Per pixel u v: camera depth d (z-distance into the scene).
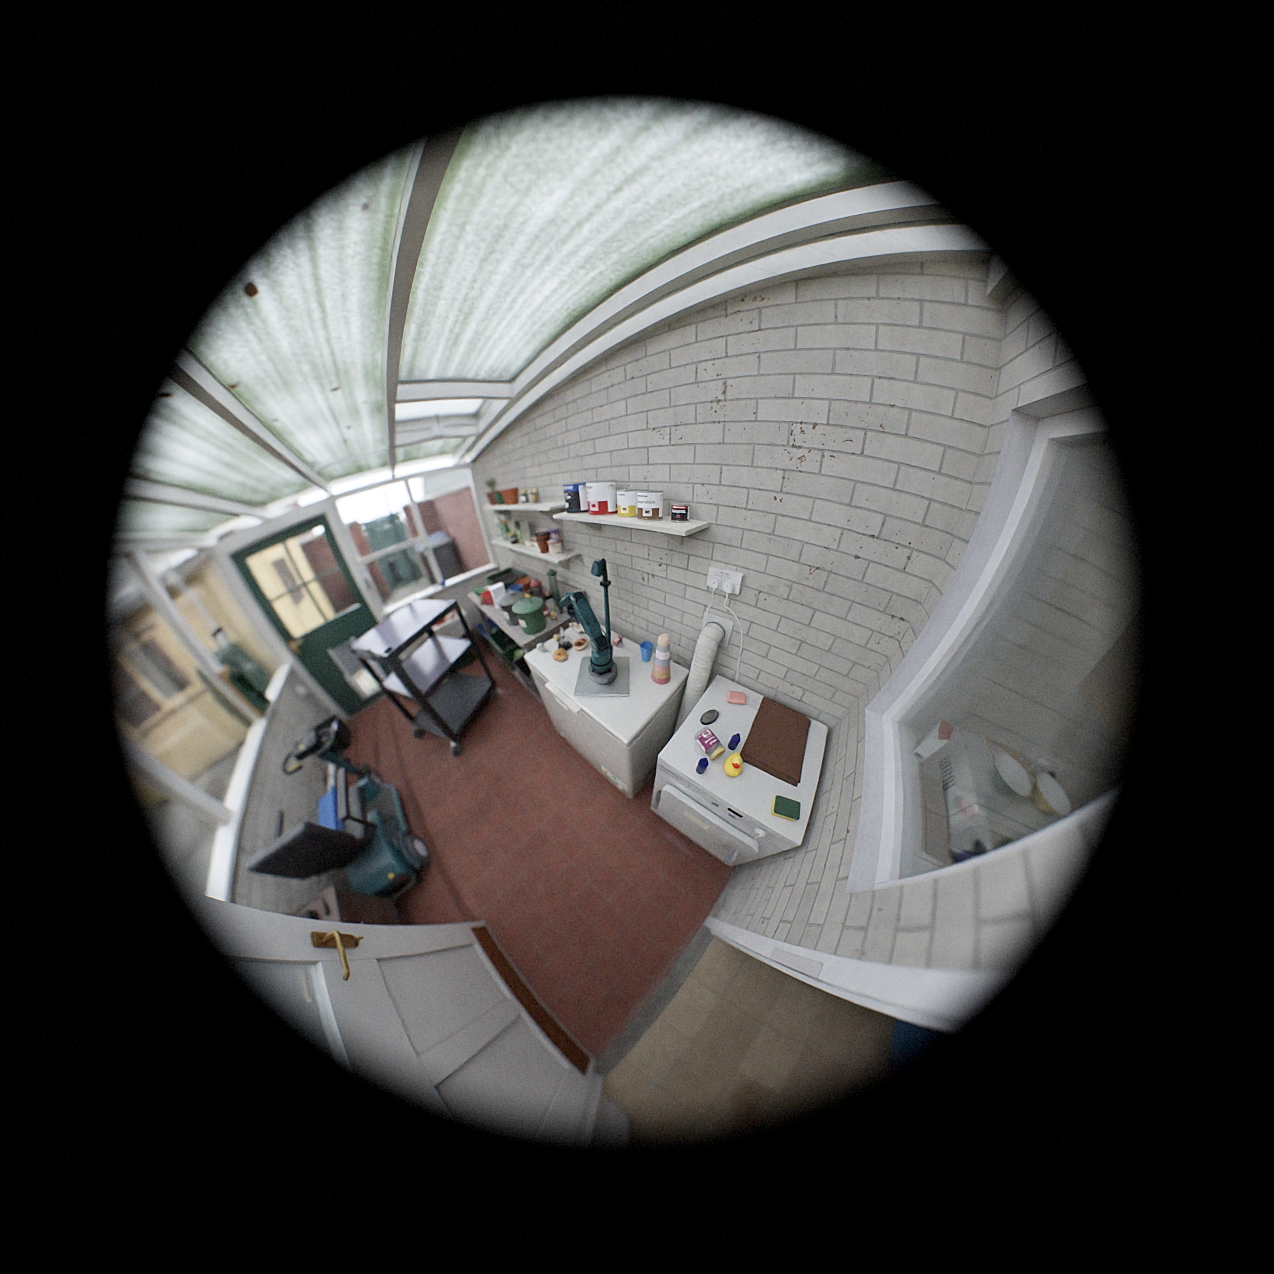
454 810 1.266
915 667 0.493
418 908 0.726
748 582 0.902
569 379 0.943
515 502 1.649
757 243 0.215
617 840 1.189
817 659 0.823
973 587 0.320
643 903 0.896
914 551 0.463
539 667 1.291
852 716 0.730
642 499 0.872
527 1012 0.378
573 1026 0.396
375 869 0.680
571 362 0.845
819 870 0.403
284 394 0.293
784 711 0.935
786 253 0.244
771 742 0.834
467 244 0.198
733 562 0.909
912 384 0.282
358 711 1.862
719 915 0.717
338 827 0.630
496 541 2.014
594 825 1.266
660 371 0.698
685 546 1.024
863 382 0.362
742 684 1.140
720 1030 0.351
